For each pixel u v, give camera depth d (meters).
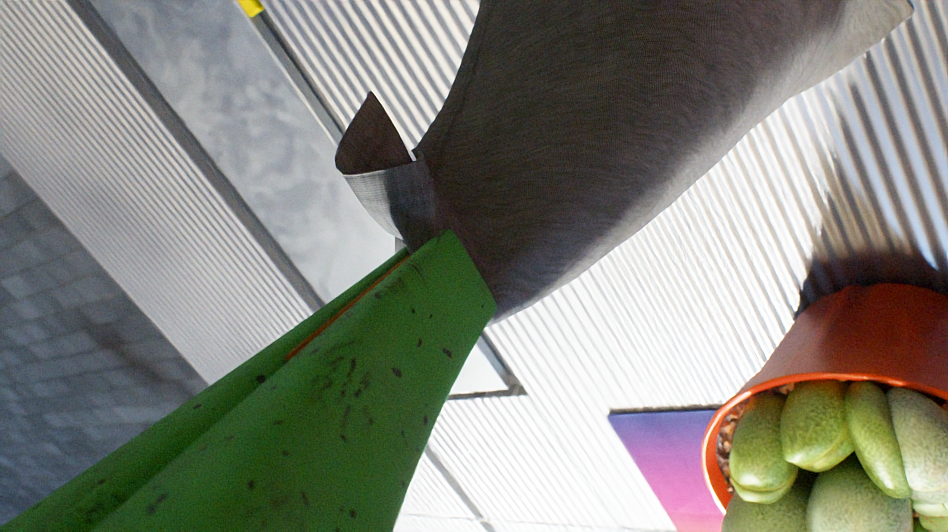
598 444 0.538
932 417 0.271
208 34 0.455
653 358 0.460
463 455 0.627
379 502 0.098
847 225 0.351
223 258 0.600
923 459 0.266
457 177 0.176
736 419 0.343
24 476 4.911
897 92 0.306
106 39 0.496
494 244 0.156
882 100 0.310
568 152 0.166
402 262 0.142
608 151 0.167
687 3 0.188
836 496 0.288
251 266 0.589
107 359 3.128
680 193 0.196
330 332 0.114
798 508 0.309
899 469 0.271
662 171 0.177
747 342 0.420
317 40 0.420
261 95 0.468
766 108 0.227
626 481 0.550
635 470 0.538
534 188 0.162
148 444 0.107
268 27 0.447
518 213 0.159
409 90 0.414
